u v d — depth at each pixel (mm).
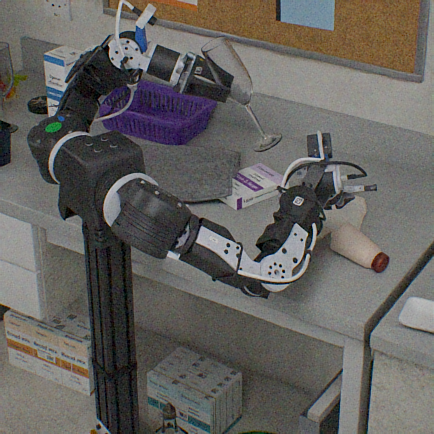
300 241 1745
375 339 1809
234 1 2439
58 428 2649
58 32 2794
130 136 2508
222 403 2573
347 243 1989
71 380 2772
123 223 1636
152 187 1644
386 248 2057
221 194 2199
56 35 2803
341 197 1946
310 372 2779
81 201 1744
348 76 2365
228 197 2202
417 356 1774
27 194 2257
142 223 1623
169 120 2411
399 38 2246
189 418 2586
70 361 2741
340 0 2288
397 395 1857
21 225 2241
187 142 2474
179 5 2528
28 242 2251
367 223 2142
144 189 1629
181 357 2678
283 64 2447
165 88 2587
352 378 1940
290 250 1731
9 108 2656
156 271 2122
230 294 1983
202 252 1665
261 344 2836
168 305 2974
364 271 1984
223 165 2305
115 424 1974
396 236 2097
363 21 2277
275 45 2418
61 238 2241
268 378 2824
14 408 2717
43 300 2326
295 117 2462
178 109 2582
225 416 2605
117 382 1945
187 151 2401
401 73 2269
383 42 2271
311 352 2749
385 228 2124
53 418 2683
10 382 2811
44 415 2693
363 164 2375
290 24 2381
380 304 1890
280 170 2350
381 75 2318
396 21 2234
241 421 2671
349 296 1911
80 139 1815
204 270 1708
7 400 2746
